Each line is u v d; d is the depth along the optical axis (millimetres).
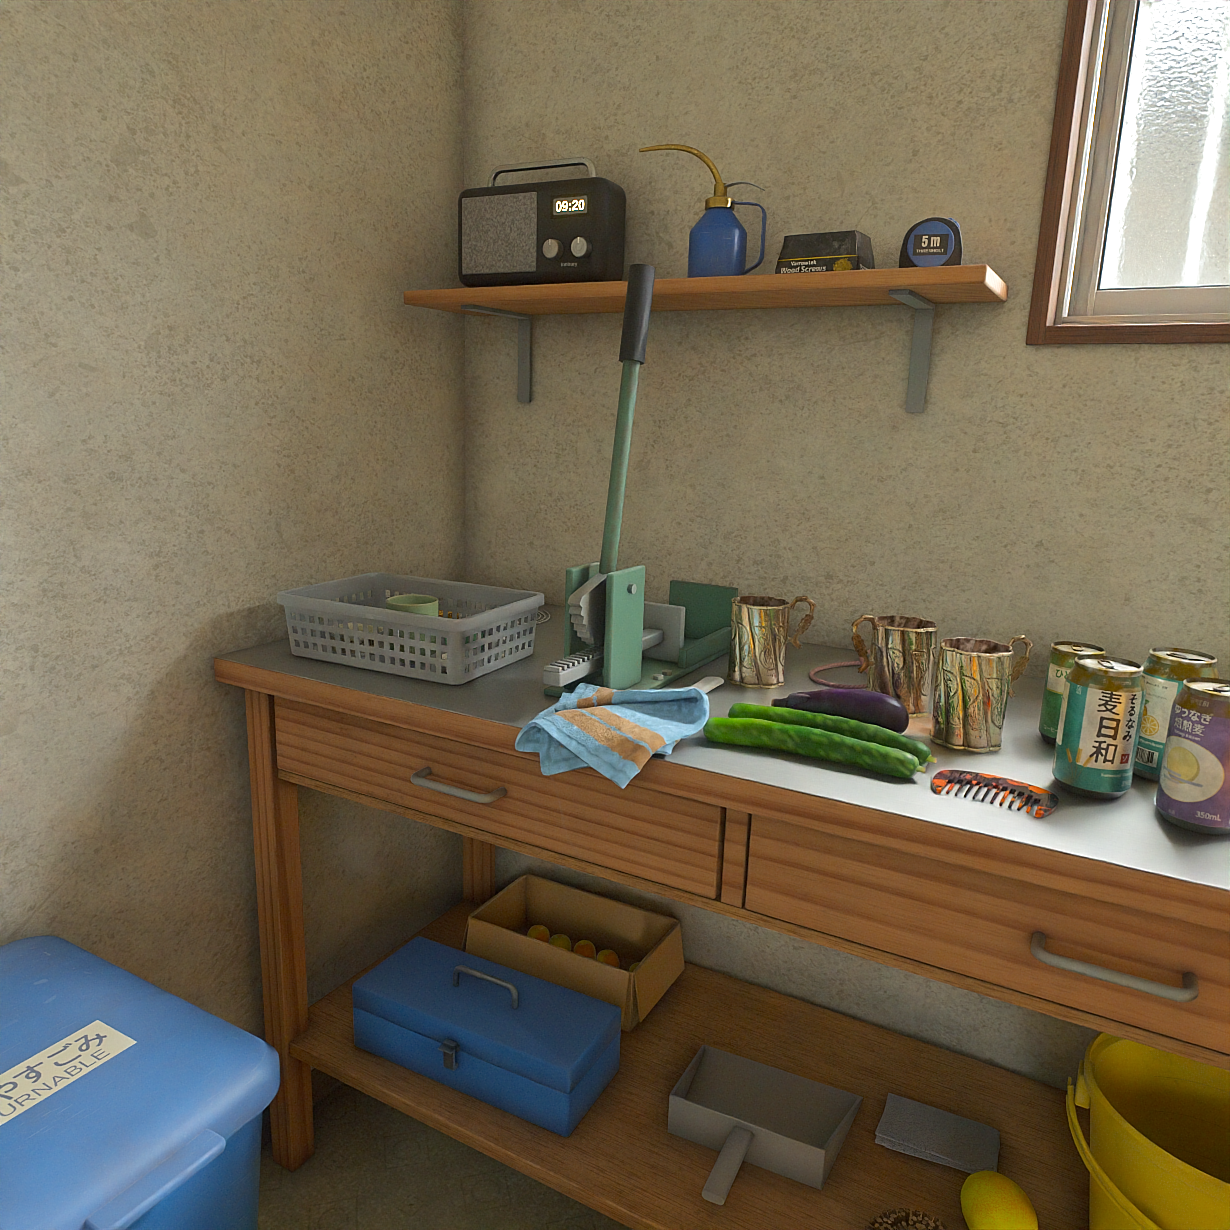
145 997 928
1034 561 1224
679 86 1344
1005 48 1137
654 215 1398
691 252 1247
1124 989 767
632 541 1517
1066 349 1162
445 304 1408
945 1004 1394
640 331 1056
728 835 932
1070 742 845
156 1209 770
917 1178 1143
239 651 1251
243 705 1303
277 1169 1403
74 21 986
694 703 974
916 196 1215
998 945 812
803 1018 1440
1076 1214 1098
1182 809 780
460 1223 1319
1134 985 728
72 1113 771
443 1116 1219
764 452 1379
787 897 906
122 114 1044
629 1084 1287
